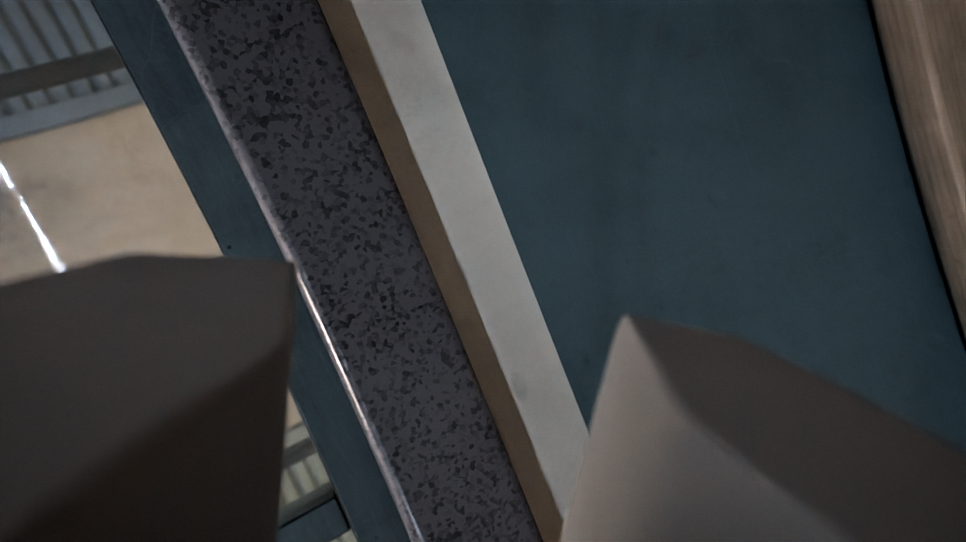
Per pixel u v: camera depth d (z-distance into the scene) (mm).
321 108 212
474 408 234
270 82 207
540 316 272
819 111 307
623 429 57
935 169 308
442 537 233
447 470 232
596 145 275
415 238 224
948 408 340
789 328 310
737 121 294
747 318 303
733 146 295
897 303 327
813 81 305
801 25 301
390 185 220
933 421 337
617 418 61
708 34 287
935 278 333
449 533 234
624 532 51
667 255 289
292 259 213
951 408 340
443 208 256
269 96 207
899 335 329
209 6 201
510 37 260
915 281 329
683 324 293
